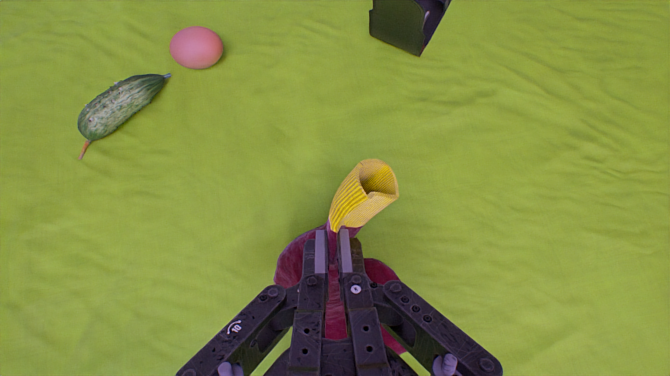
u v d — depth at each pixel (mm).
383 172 243
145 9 423
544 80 388
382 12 343
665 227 339
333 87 389
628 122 372
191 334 316
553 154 363
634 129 370
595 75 389
